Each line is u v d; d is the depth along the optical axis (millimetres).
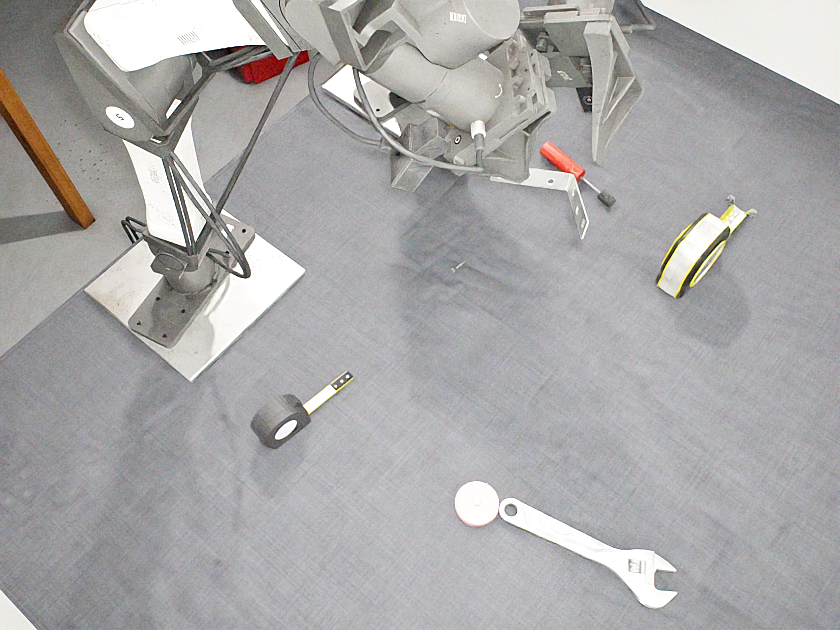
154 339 1031
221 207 860
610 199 1132
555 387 1014
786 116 1220
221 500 952
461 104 629
